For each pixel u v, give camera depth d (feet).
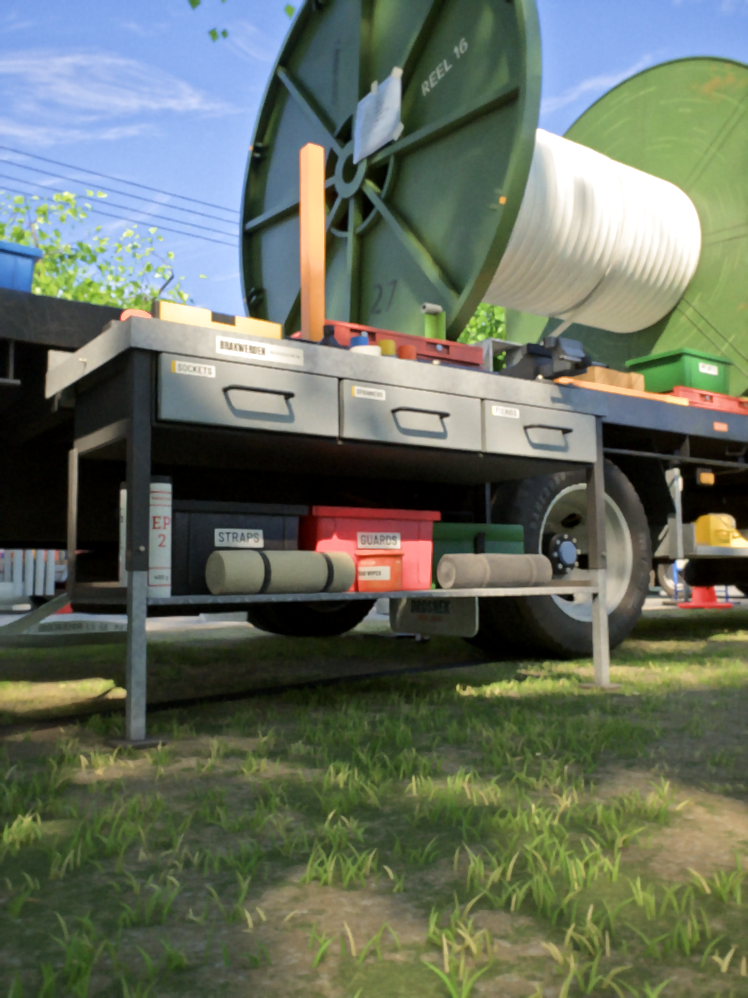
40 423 7.748
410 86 13.020
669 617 20.472
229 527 6.334
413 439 6.647
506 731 5.416
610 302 16.357
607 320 17.094
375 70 13.785
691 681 7.822
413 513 7.274
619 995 2.046
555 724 5.398
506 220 11.054
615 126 18.464
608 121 18.622
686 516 15.821
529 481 10.305
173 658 11.176
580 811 3.506
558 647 10.352
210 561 5.986
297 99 15.399
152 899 2.600
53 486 9.409
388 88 13.112
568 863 2.821
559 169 14.475
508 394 7.292
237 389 5.676
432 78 12.599
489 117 11.575
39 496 9.316
